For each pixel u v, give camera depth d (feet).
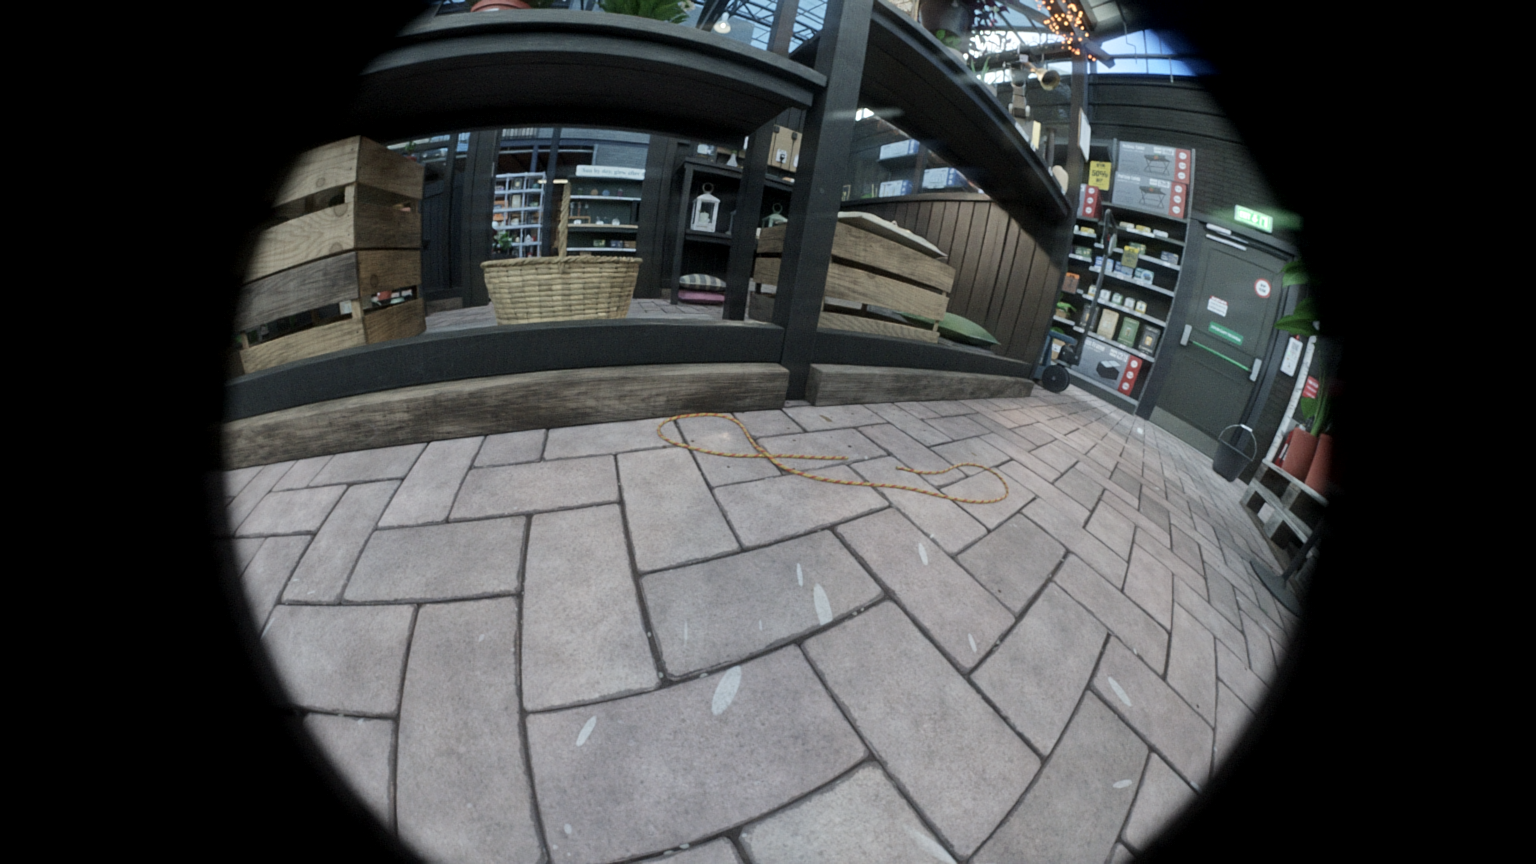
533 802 0.270
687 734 0.489
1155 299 6.106
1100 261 7.004
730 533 1.057
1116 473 2.120
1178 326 5.607
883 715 0.565
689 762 0.436
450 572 0.631
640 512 1.063
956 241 4.920
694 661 0.646
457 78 0.610
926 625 0.805
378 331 1.109
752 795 0.393
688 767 0.426
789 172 6.979
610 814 0.302
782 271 1.918
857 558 1.051
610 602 0.736
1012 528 1.263
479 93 0.834
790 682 0.633
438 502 0.825
